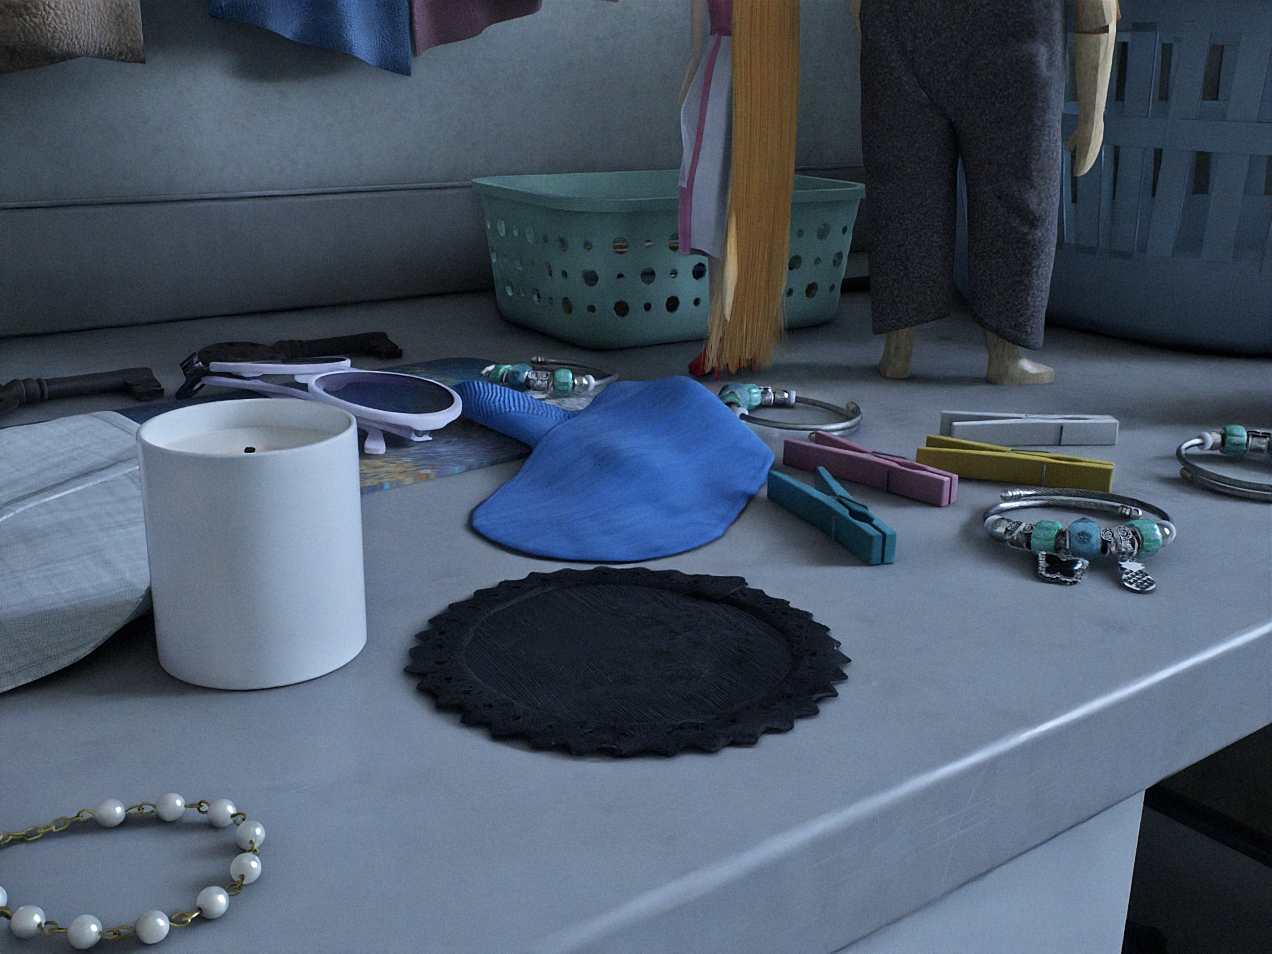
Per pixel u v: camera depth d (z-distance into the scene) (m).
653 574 0.416
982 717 0.335
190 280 0.794
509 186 0.757
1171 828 1.052
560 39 0.923
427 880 0.265
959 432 0.565
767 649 0.368
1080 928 0.400
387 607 0.394
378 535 0.452
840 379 0.684
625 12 0.950
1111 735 0.352
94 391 0.619
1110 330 0.794
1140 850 1.079
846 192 0.777
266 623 0.336
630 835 0.281
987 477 0.523
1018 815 0.333
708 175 0.639
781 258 0.666
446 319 0.818
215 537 0.328
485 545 0.445
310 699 0.337
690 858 0.274
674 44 0.983
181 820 0.284
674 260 0.733
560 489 0.493
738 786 0.301
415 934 0.248
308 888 0.261
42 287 0.745
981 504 0.496
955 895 0.353
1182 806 1.069
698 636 0.376
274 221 0.816
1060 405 0.641
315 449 0.332
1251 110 0.688
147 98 0.769
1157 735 0.367
